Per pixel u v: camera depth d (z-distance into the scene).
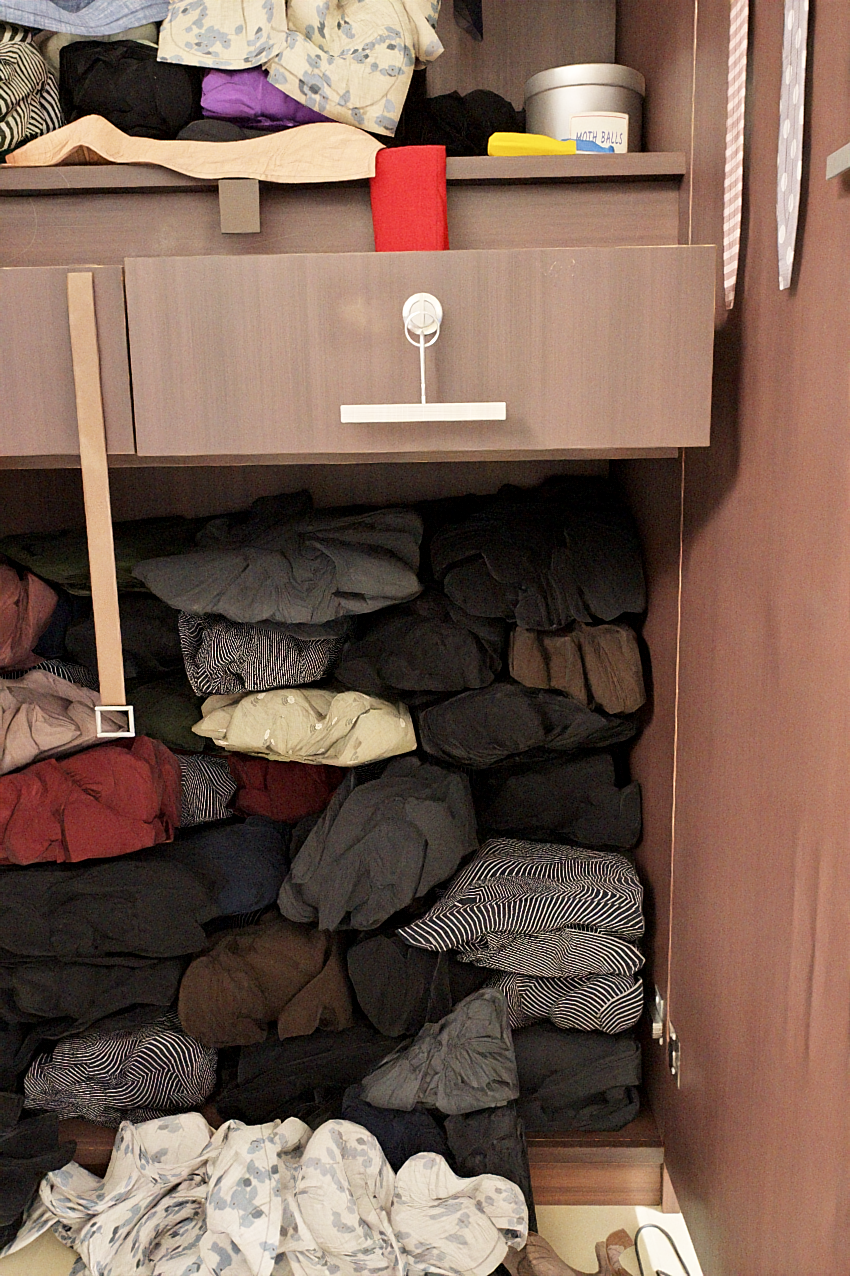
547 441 0.737
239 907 1.167
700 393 0.729
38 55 1.031
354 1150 0.985
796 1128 0.694
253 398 0.736
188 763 1.228
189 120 1.084
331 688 1.215
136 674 1.321
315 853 1.081
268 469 1.410
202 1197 1.009
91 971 1.095
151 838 1.105
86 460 0.782
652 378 0.727
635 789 1.176
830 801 0.626
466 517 1.263
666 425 0.733
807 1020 0.670
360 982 1.084
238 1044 1.100
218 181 0.920
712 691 0.871
